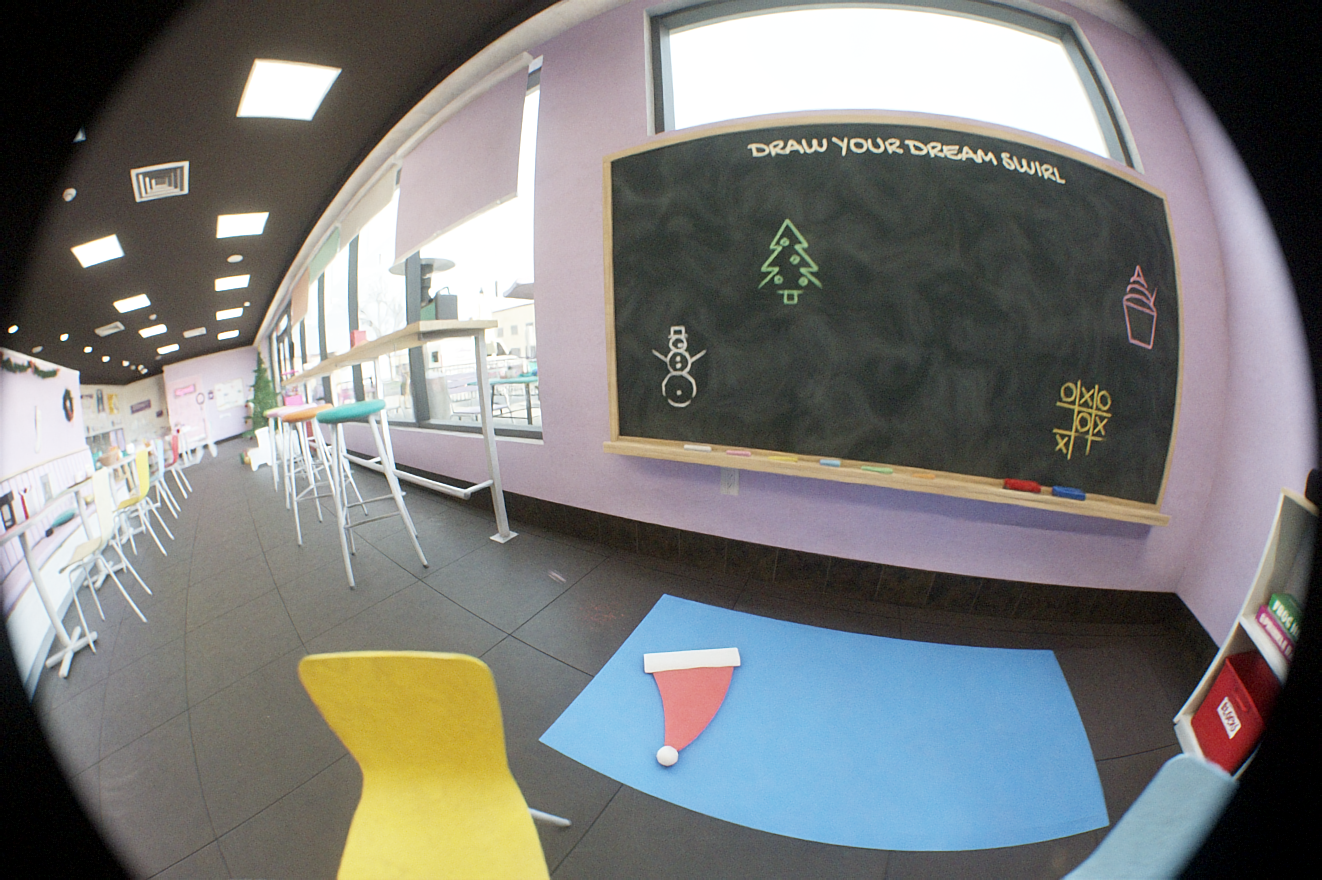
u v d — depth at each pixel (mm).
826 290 1007
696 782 639
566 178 1302
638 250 1248
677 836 520
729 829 527
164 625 635
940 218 756
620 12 880
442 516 2054
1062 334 651
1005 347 776
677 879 424
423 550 1655
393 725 355
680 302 1239
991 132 528
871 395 1035
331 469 3137
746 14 834
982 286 760
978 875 240
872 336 983
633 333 1357
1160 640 429
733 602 1300
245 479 2883
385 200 1885
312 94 864
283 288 3763
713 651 1018
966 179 659
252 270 2902
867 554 1189
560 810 573
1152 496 522
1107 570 684
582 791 625
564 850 480
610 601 1330
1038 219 573
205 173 793
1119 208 345
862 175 823
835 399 1094
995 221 662
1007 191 598
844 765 621
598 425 1576
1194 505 375
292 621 999
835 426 1117
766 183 972
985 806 381
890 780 548
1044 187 511
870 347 996
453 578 1440
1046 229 569
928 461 995
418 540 1753
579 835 518
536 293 1539
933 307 862
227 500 2211
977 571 993
